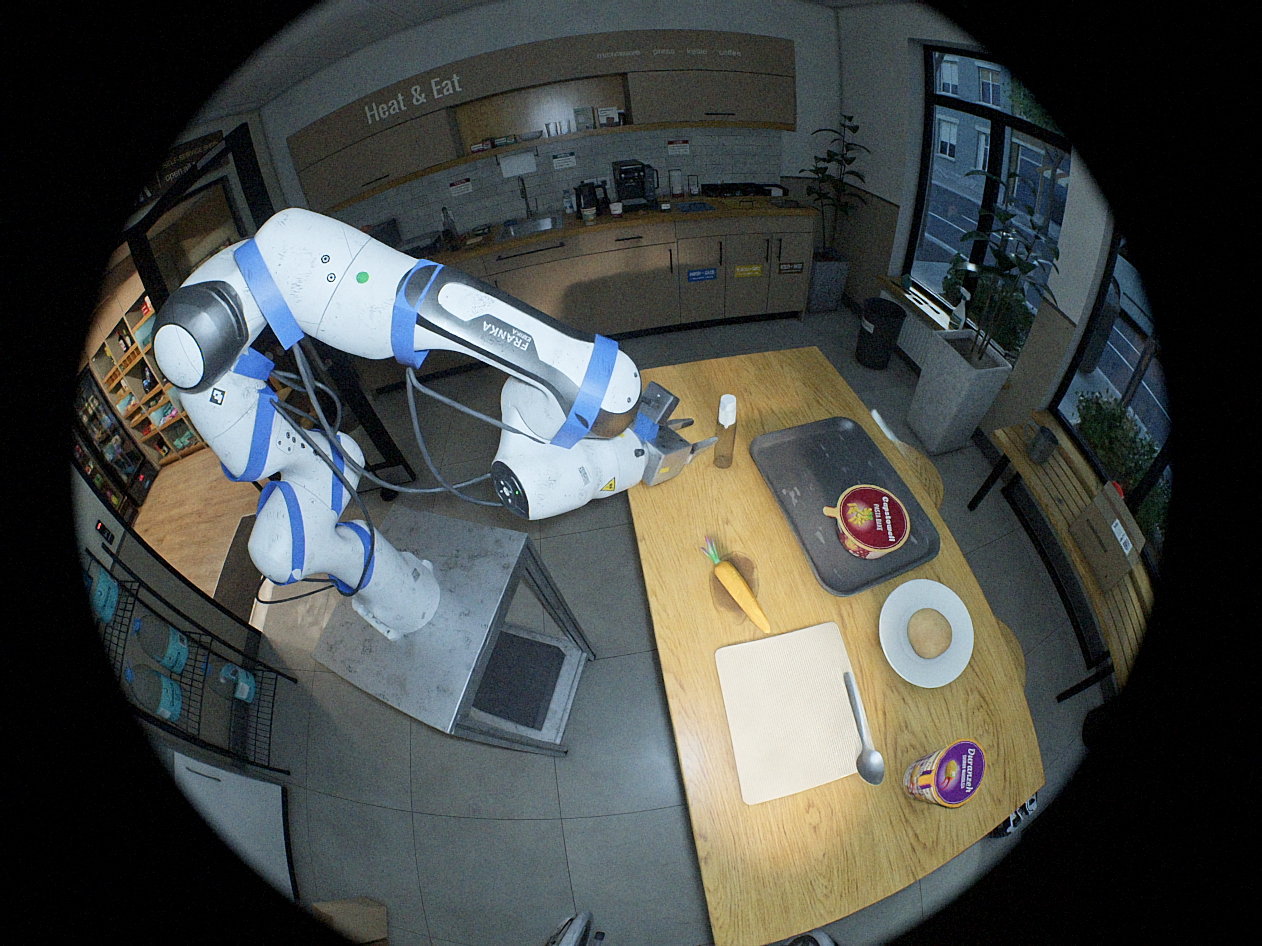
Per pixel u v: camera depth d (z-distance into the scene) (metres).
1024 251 1.171
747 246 2.413
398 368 2.695
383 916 0.663
